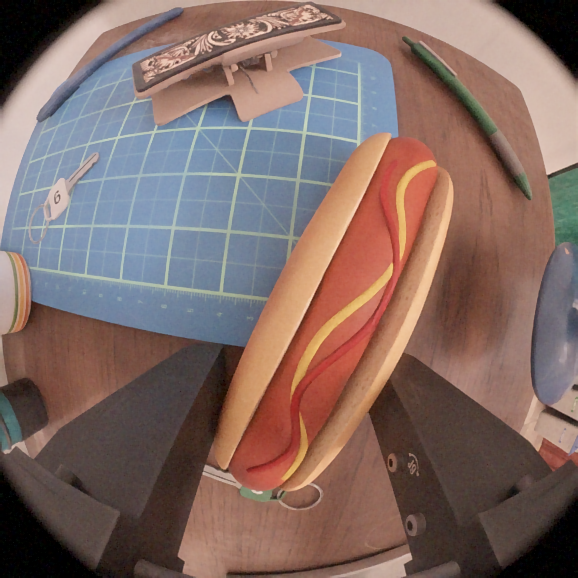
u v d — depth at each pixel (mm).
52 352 93
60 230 90
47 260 90
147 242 94
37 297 89
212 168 95
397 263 68
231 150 95
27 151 84
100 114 89
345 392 77
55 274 90
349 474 104
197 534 100
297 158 97
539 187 110
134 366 97
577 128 106
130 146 92
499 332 108
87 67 76
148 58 62
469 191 105
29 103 67
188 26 93
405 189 68
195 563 100
